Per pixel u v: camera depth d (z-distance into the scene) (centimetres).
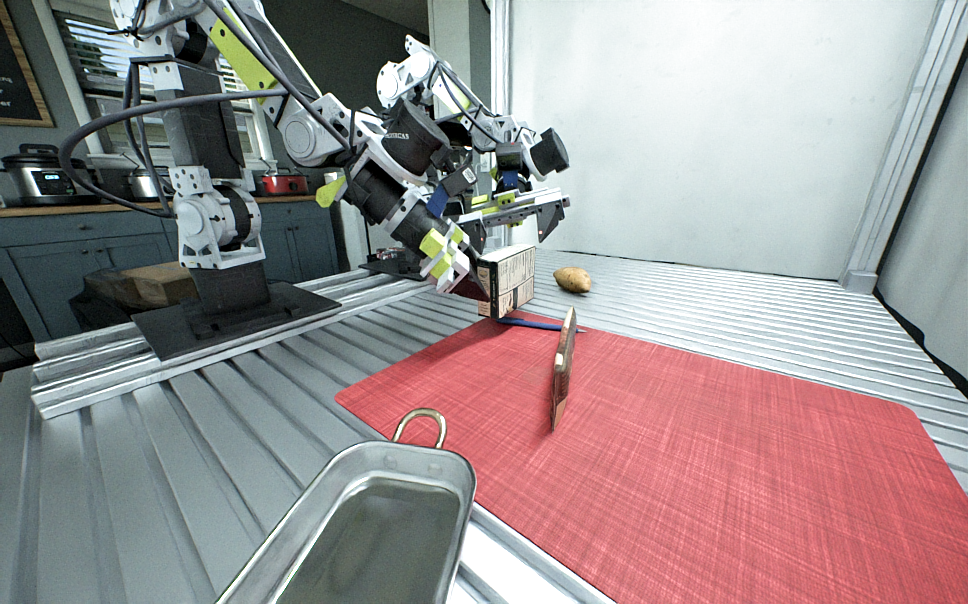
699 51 75.2
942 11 52.4
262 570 18.2
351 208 304.2
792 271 75.5
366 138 34.8
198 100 30.4
